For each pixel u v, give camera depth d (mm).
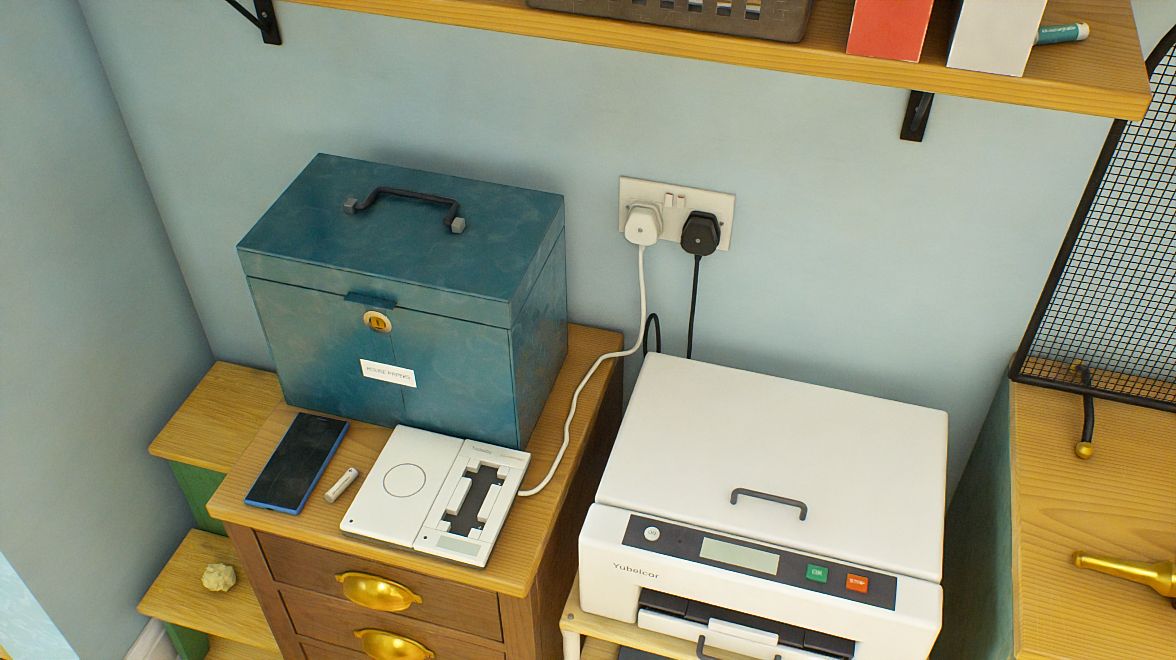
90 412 1463
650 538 1102
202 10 1241
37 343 1334
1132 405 1172
